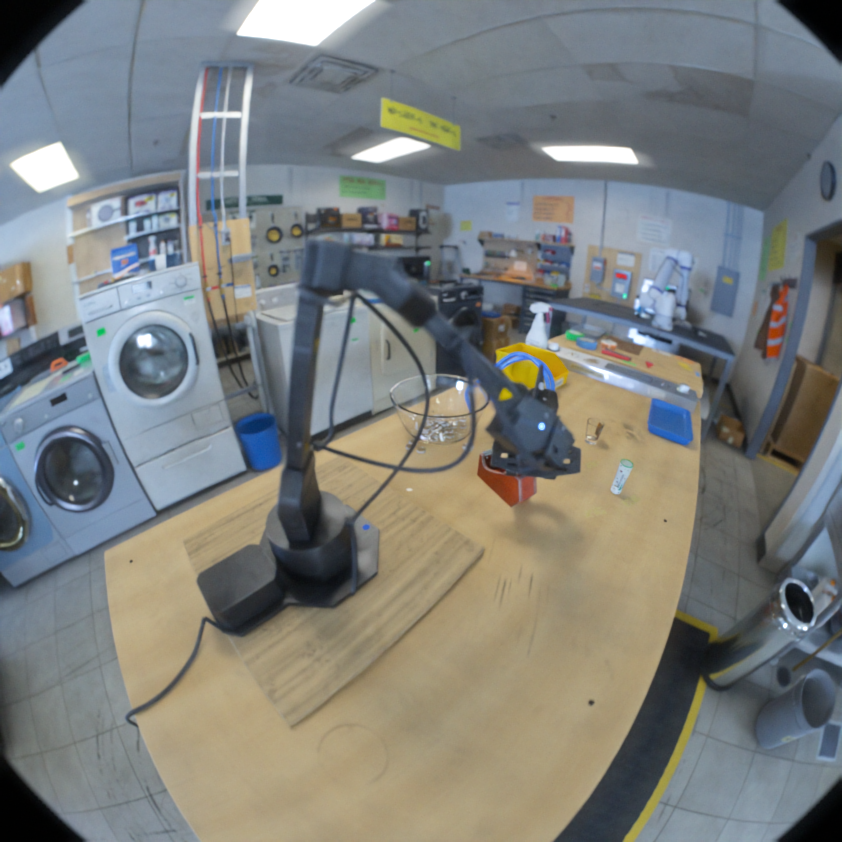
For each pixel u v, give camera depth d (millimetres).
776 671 571
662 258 3715
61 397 877
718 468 1990
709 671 719
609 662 311
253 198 3441
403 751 231
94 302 904
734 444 2277
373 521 537
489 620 390
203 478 1684
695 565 1264
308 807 152
